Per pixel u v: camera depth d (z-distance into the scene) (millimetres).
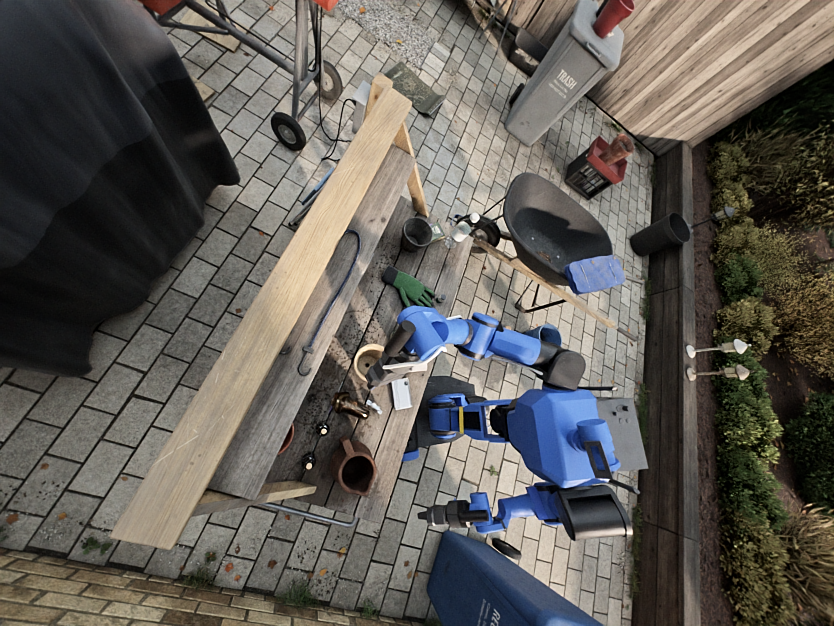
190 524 1416
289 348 685
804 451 2983
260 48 1795
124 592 1196
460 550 1622
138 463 1397
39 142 800
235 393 528
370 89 1543
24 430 1284
